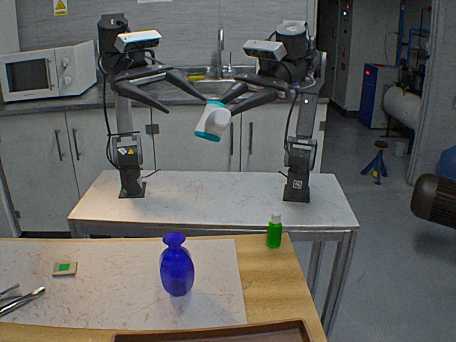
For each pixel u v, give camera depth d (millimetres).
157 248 834
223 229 957
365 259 1905
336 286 1029
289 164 1017
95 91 1891
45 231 2033
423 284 1685
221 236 881
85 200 1057
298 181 1024
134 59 638
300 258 1937
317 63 929
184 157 1824
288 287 716
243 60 2195
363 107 4085
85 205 1030
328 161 3123
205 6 2033
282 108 1742
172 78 674
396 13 3765
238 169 1873
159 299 685
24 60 1663
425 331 1403
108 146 1017
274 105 1733
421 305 1553
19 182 1823
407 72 3376
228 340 593
